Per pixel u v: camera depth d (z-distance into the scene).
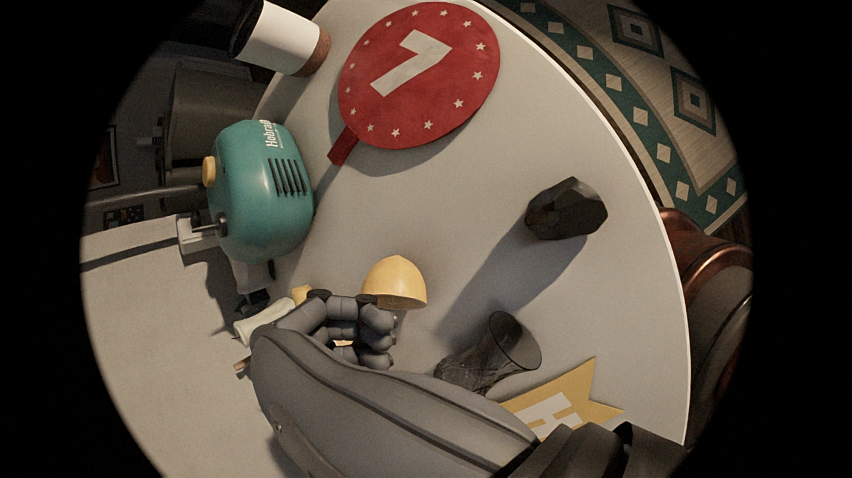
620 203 0.126
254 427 0.359
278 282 0.368
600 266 0.144
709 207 0.393
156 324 0.290
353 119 0.204
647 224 0.117
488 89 0.145
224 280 0.488
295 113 0.252
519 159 0.155
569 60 0.536
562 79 0.119
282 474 0.328
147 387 0.207
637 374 0.137
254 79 1.415
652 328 0.126
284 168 0.219
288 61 0.177
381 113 0.190
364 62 0.182
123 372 0.171
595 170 0.129
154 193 0.233
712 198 0.376
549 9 0.469
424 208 0.203
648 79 0.395
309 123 0.243
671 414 0.113
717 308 0.160
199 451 0.224
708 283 0.204
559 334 0.172
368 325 0.095
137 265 0.288
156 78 0.690
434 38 0.147
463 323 0.214
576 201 0.116
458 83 0.153
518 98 0.140
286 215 0.224
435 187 0.193
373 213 0.230
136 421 0.143
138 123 0.842
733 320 0.115
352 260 0.261
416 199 0.204
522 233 0.169
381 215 0.226
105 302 0.185
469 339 0.216
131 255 0.278
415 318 0.240
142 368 0.217
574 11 0.422
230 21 1.471
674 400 0.112
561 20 0.471
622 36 0.371
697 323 0.200
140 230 0.314
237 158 0.182
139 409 0.165
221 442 0.277
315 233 0.282
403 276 0.183
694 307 0.221
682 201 0.467
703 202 0.408
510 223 0.172
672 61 0.288
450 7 0.130
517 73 0.133
